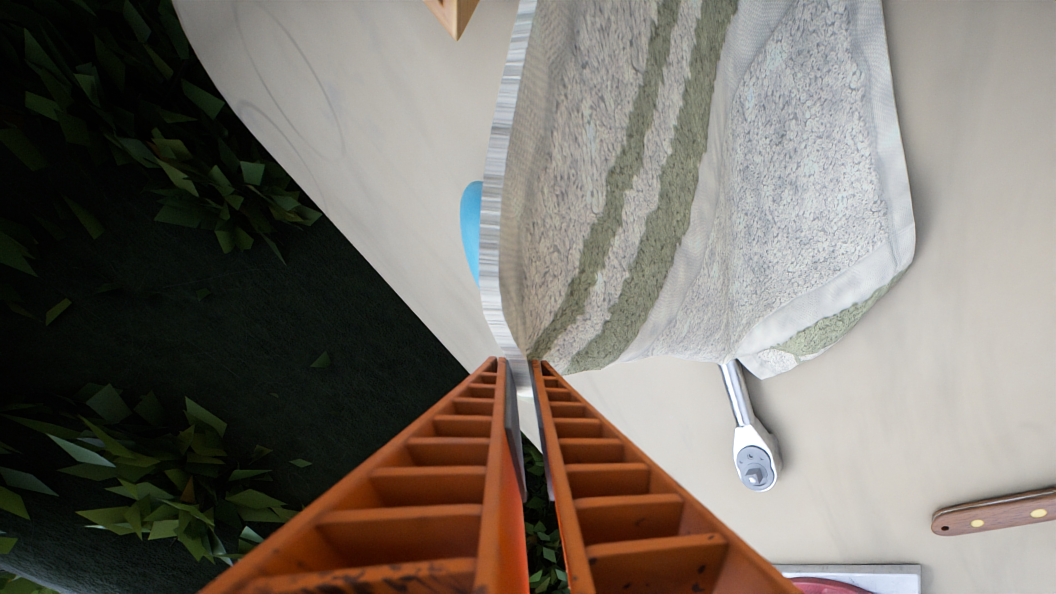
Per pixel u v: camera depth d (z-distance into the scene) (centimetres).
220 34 24.1
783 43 14.5
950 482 25.9
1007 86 13.4
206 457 39.0
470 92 20.6
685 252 13.2
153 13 39.6
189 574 40.3
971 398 21.4
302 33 22.0
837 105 15.2
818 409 26.0
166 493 36.1
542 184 7.7
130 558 37.8
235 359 43.2
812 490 31.8
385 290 53.9
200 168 38.2
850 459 27.9
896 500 28.9
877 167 16.0
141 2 39.0
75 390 35.7
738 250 19.3
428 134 23.2
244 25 23.0
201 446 39.7
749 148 16.7
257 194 42.9
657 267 12.2
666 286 13.0
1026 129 13.9
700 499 39.5
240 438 43.3
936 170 15.6
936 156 15.3
